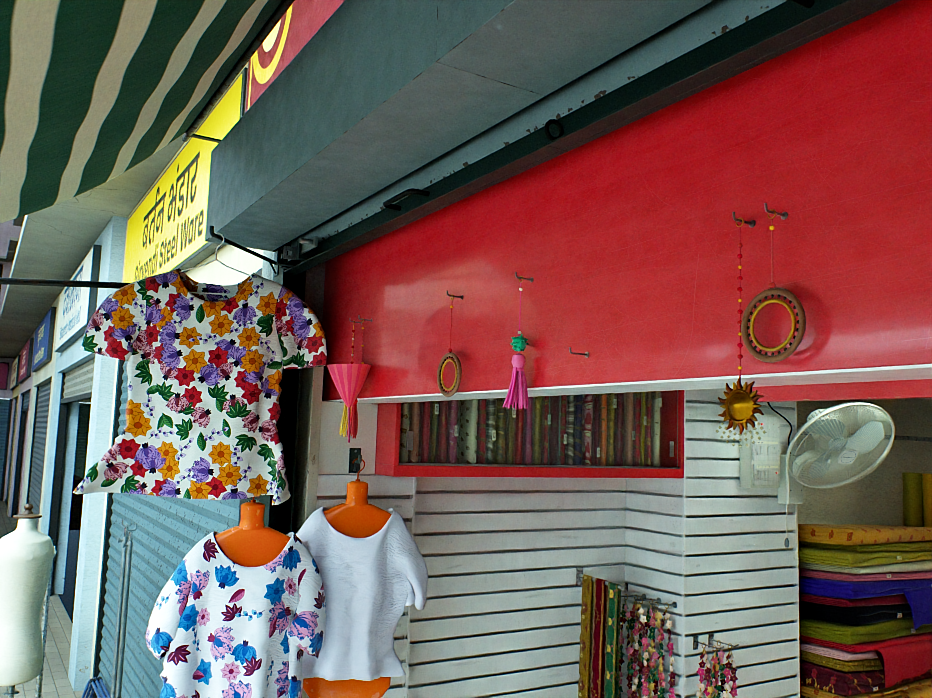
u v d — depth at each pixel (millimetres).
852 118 1075
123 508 5158
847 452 3175
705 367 1256
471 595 3028
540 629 3169
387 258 2293
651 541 3300
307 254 2345
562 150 1381
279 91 1961
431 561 2939
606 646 3096
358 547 2372
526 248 1703
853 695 3372
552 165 1649
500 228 1797
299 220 2223
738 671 3256
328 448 2557
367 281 2399
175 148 4544
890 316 1007
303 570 2255
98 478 2105
